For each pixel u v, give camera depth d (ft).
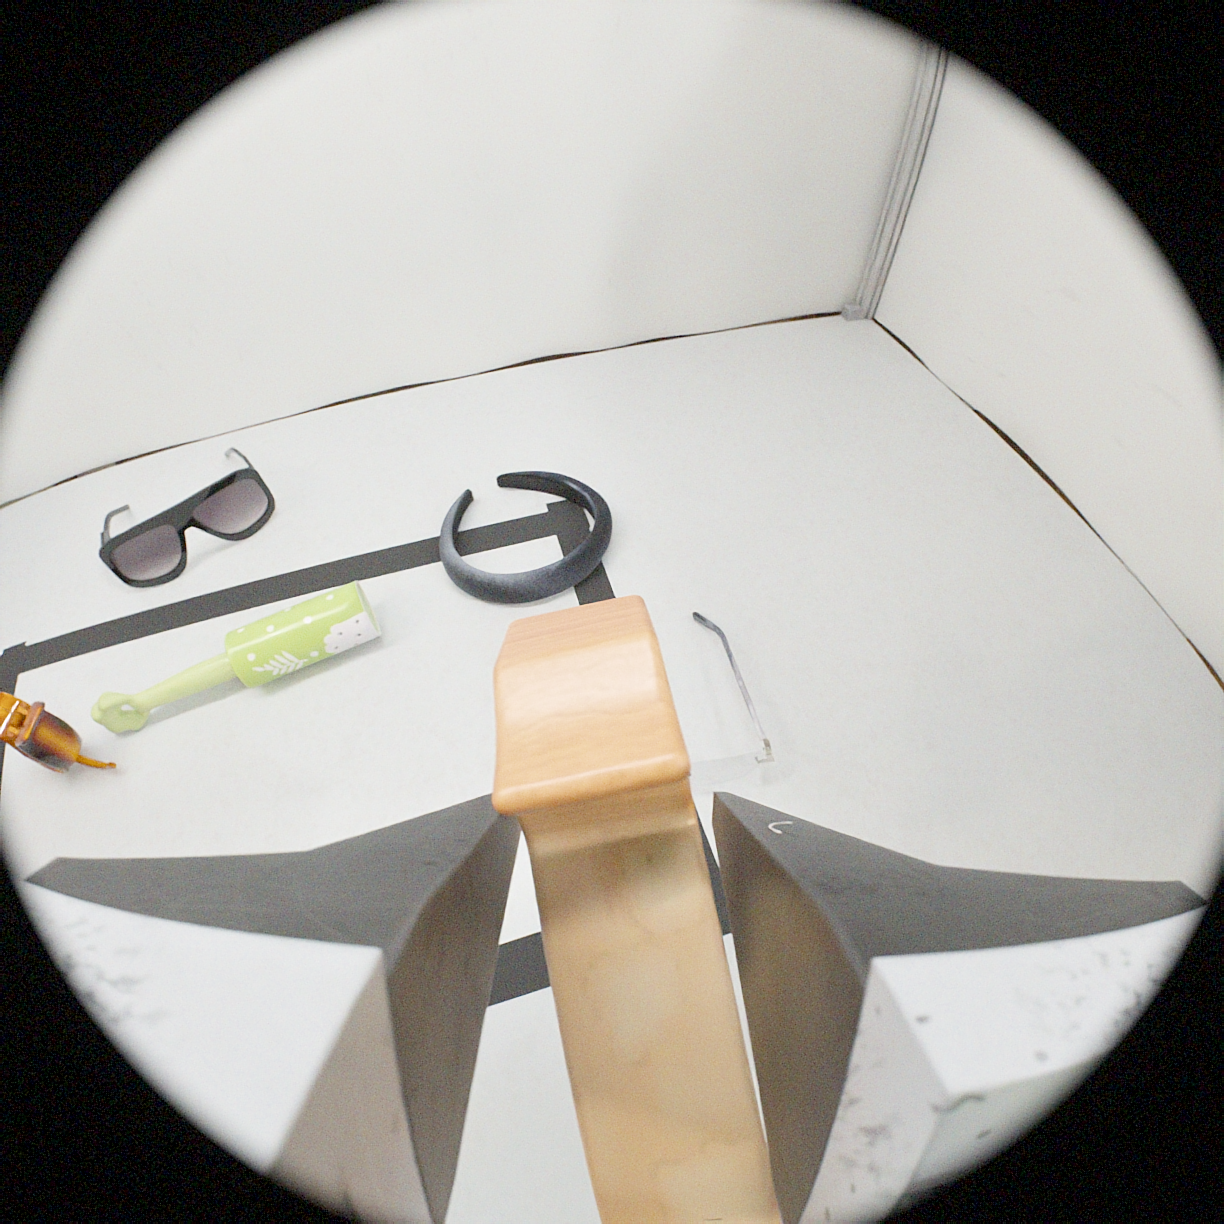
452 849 0.199
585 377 2.102
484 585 1.436
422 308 1.866
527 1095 0.915
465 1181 0.831
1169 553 1.458
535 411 1.984
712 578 1.564
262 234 1.517
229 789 1.219
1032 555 1.623
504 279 1.890
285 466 1.831
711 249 2.013
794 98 1.651
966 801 1.211
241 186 1.392
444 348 2.002
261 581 1.555
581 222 1.807
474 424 1.943
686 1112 0.227
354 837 0.207
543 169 1.652
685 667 1.405
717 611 1.501
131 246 1.370
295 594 1.529
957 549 1.631
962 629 1.471
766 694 1.364
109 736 1.281
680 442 1.890
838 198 1.999
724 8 1.372
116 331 1.541
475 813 0.254
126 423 1.788
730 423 1.949
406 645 1.439
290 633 1.290
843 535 1.657
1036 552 1.630
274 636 1.282
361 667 1.402
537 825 0.256
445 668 1.402
